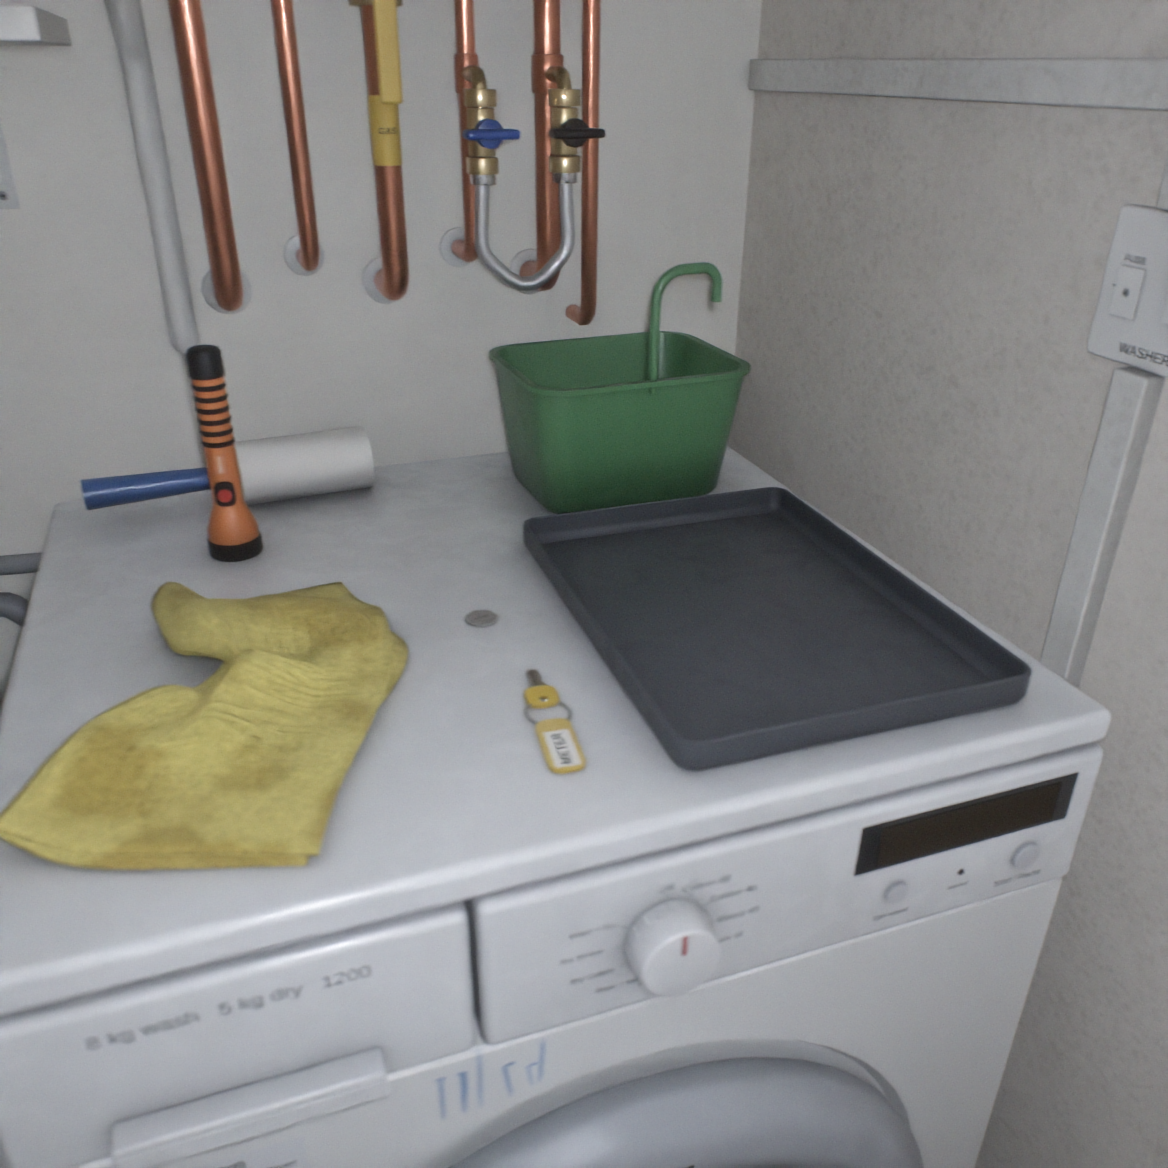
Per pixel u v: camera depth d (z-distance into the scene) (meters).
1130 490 0.610
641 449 0.795
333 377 0.927
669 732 0.518
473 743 0.541
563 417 0.756
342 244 0.879
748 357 1.030
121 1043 0.431
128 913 0.432
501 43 0.852
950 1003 0.650
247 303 0.870
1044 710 0.571
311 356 0.912
